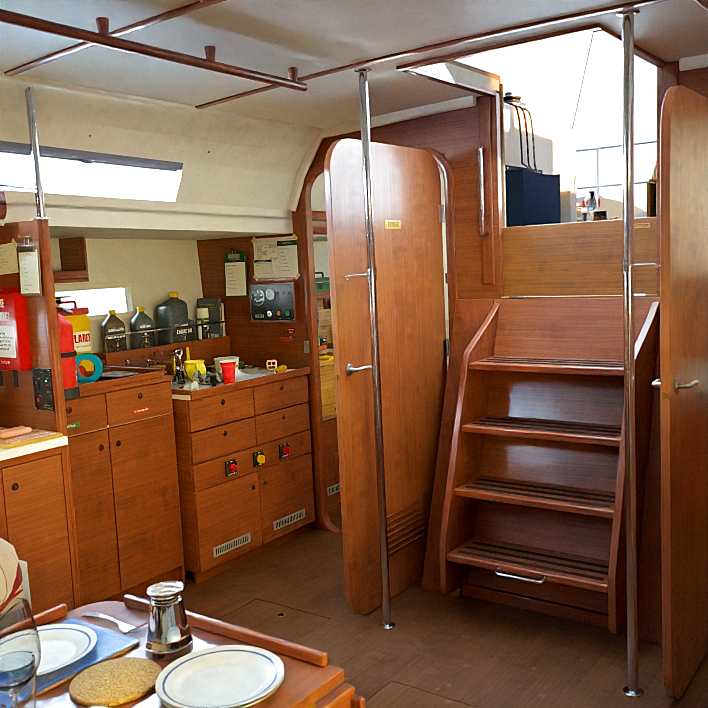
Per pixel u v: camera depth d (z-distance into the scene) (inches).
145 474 138.93
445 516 129.28
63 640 61.71
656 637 117.34
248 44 100.78
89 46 96.23
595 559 123.61
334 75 118.93
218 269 180.94
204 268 183.40
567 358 132.09
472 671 111.50
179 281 179.44
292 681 54.73
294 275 168.53
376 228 128.47
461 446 131.80
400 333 135.09
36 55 99.23
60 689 55.32
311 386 169.06
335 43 102.66
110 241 165.43
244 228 155.63
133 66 106.80
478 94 138.69
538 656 114.80
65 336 116.48
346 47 104.77
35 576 110.81
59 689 55.33
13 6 82.80
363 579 128.60
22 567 72.82
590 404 129.08
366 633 124.11
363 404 127.10
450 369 144.52
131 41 90.87
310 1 86.22
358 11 90.39
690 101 97.27
